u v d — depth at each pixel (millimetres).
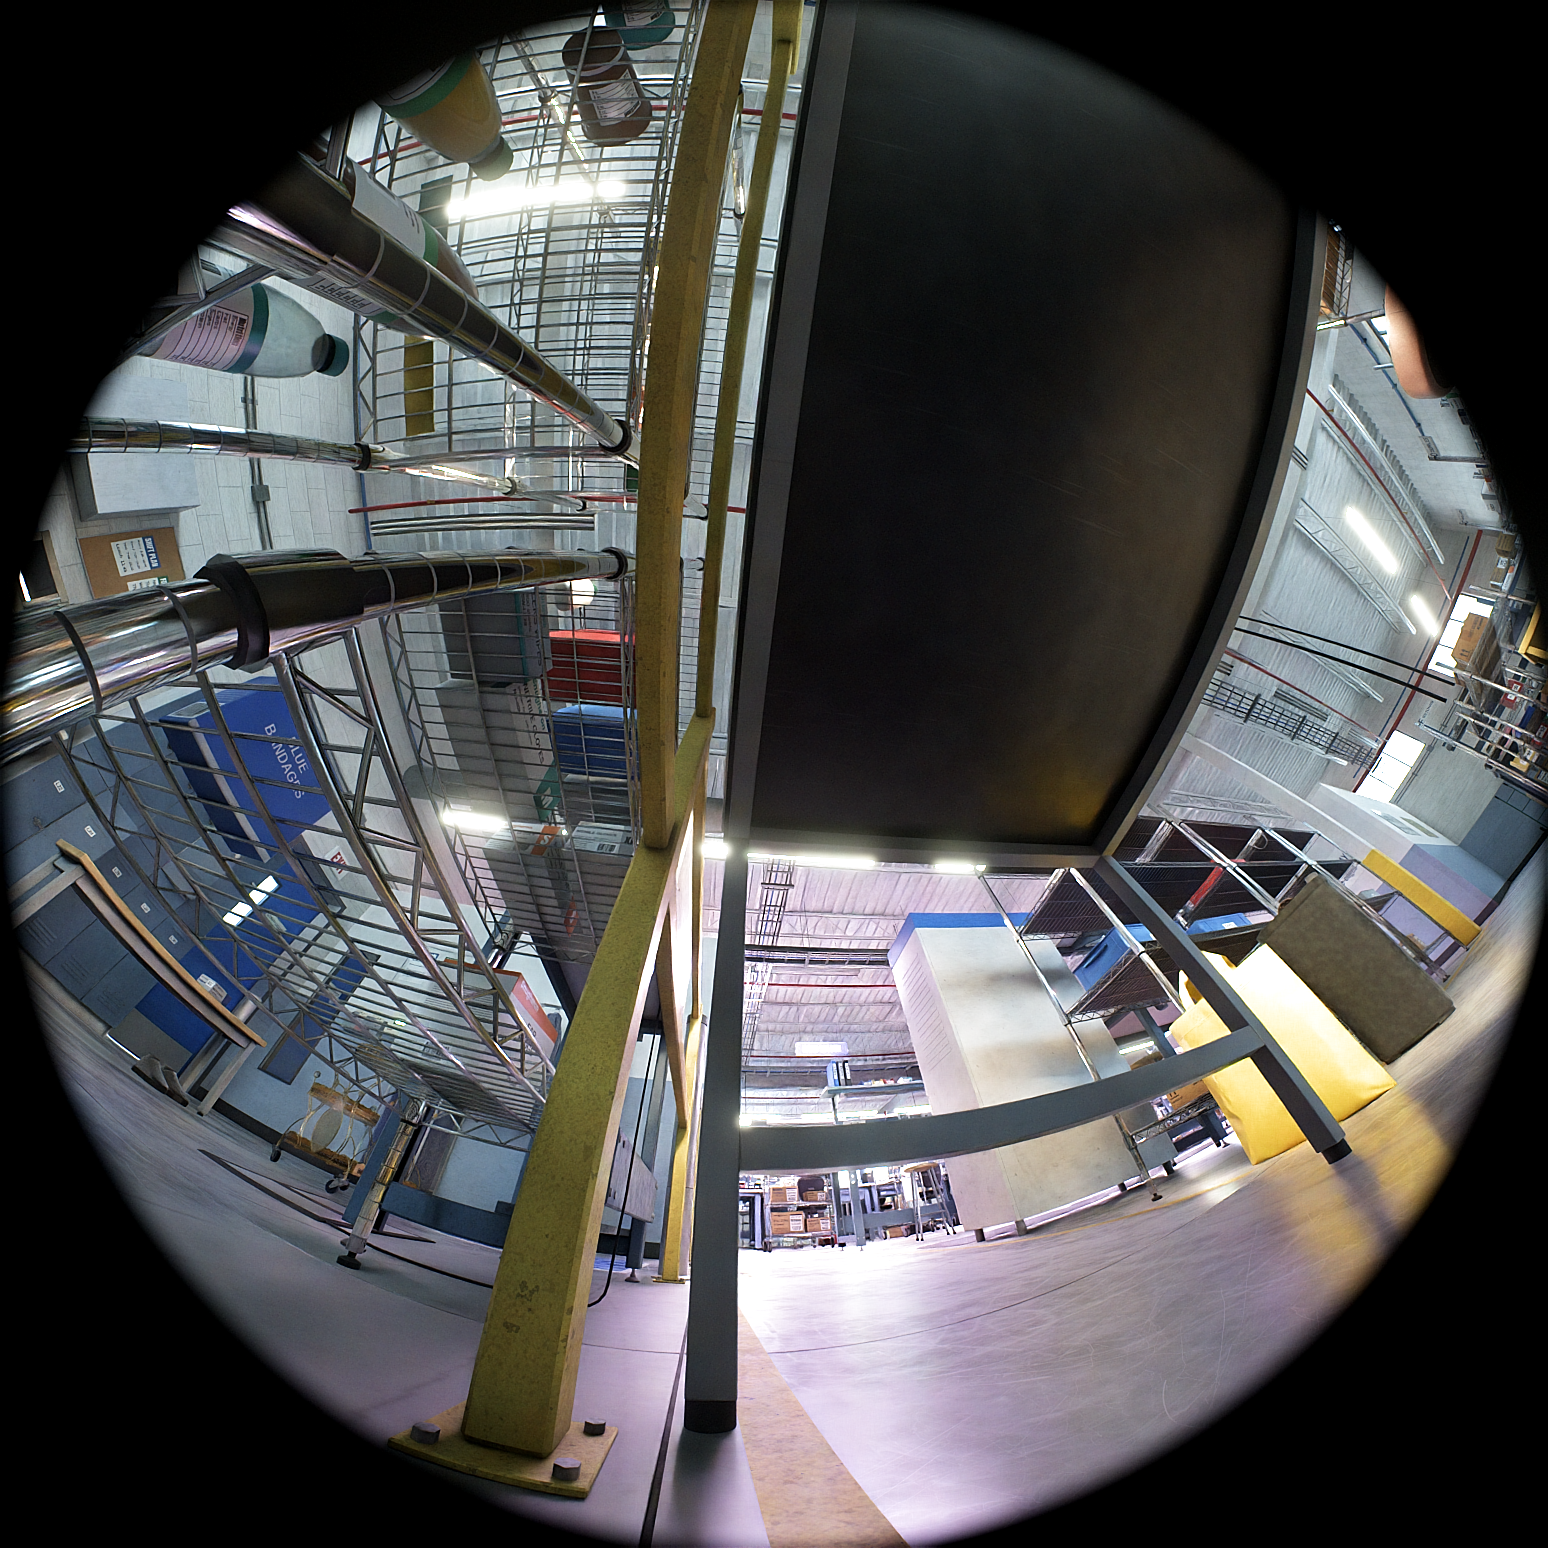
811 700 565
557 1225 156
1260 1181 298
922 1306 368
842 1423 107
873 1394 139
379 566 108
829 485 421
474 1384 73
